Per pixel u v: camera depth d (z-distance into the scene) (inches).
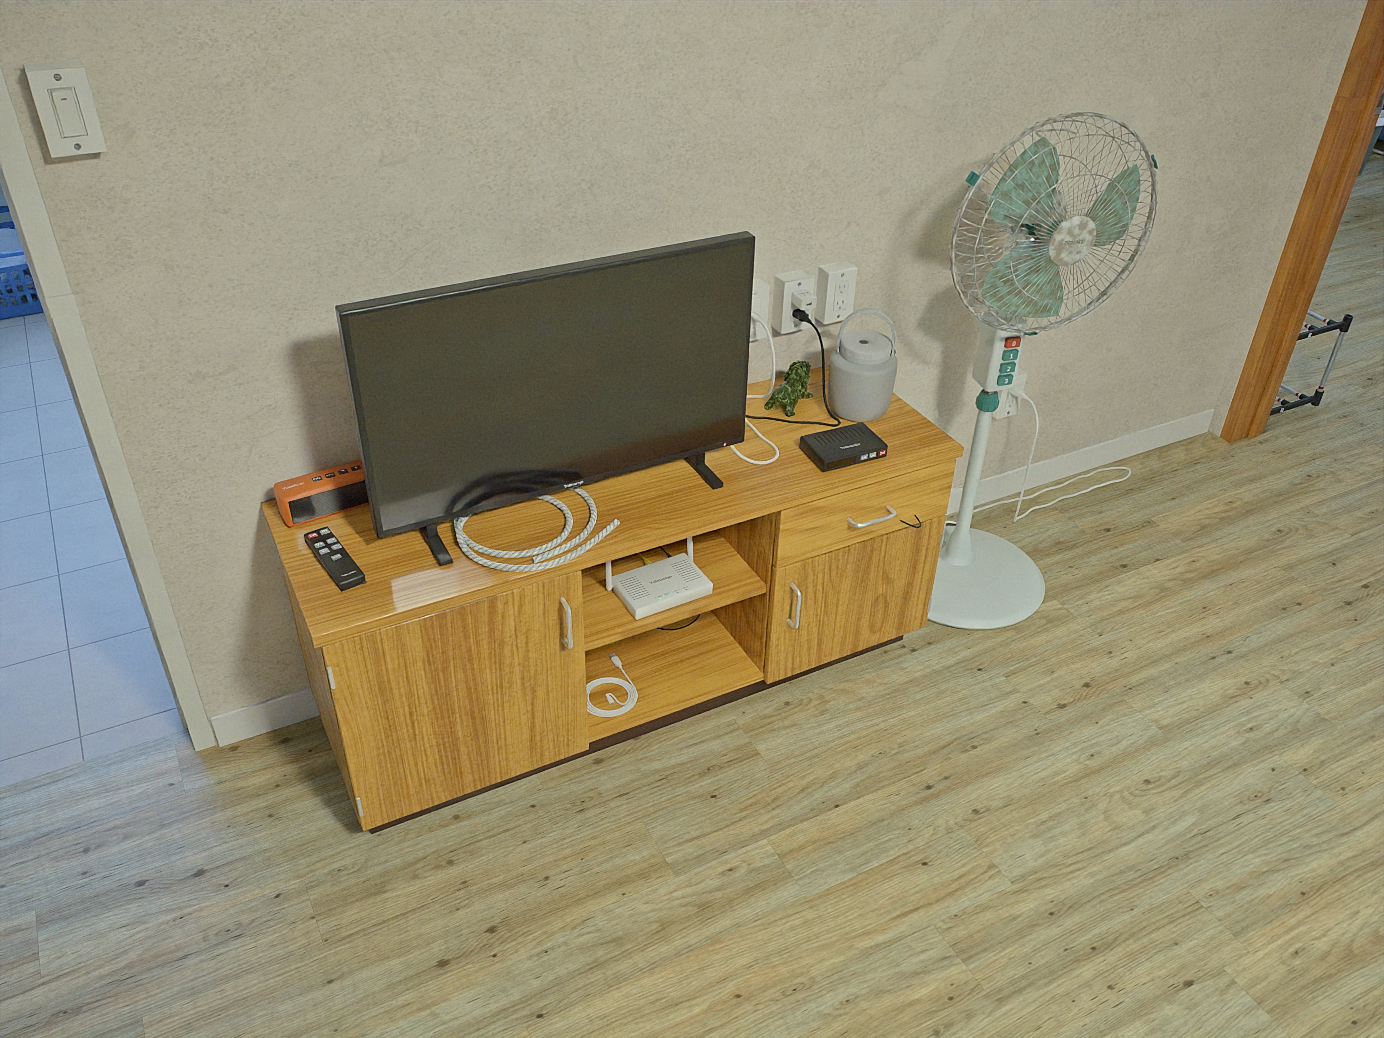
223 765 92.88
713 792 92.03
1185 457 134.66
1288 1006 78.38
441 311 71.96
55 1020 75.11
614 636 87.71
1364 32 111.11
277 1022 75.41
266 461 83.22
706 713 99.06
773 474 89.53
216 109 69.43
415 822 88.81
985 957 80.74
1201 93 108.62
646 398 83.27
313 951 79.65
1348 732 99.40
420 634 77.11
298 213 74.98
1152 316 123.05
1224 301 127.71
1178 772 95.14
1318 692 103.31
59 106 63.97
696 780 92.99
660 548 96.50
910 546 97.29
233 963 78.74
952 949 81.17
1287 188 122.36
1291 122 116.98
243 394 79.73
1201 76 107.43
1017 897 84.83
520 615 80.46
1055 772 94.76
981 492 124.63
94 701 98.19
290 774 92.31
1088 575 116.09
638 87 81.51
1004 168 101.90
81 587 110.20
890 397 95.75
